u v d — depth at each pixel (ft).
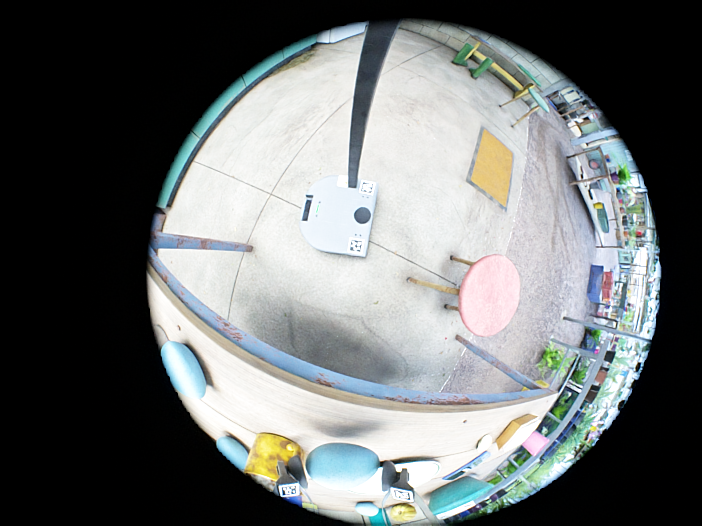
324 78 2.085
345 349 2.879
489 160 3.478
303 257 2.559
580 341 7.270
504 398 0.997
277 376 0.447
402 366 3.242
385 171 2.828
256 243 2.267
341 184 2.156
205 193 1.697
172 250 1.429
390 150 2.809
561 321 5.367
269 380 0.422
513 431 0.818
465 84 3.187
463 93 3.184
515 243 3.927
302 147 2.323
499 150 3.581
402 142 2.858
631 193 2.517
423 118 2.927
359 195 2.251
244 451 0.294
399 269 3.060
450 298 3.422
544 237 4.401
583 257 5.985
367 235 2.349
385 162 2.809
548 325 4.972
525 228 4.058
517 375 1.910
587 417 1.753
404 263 3.078
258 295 2.341
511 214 3.822
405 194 2.976
